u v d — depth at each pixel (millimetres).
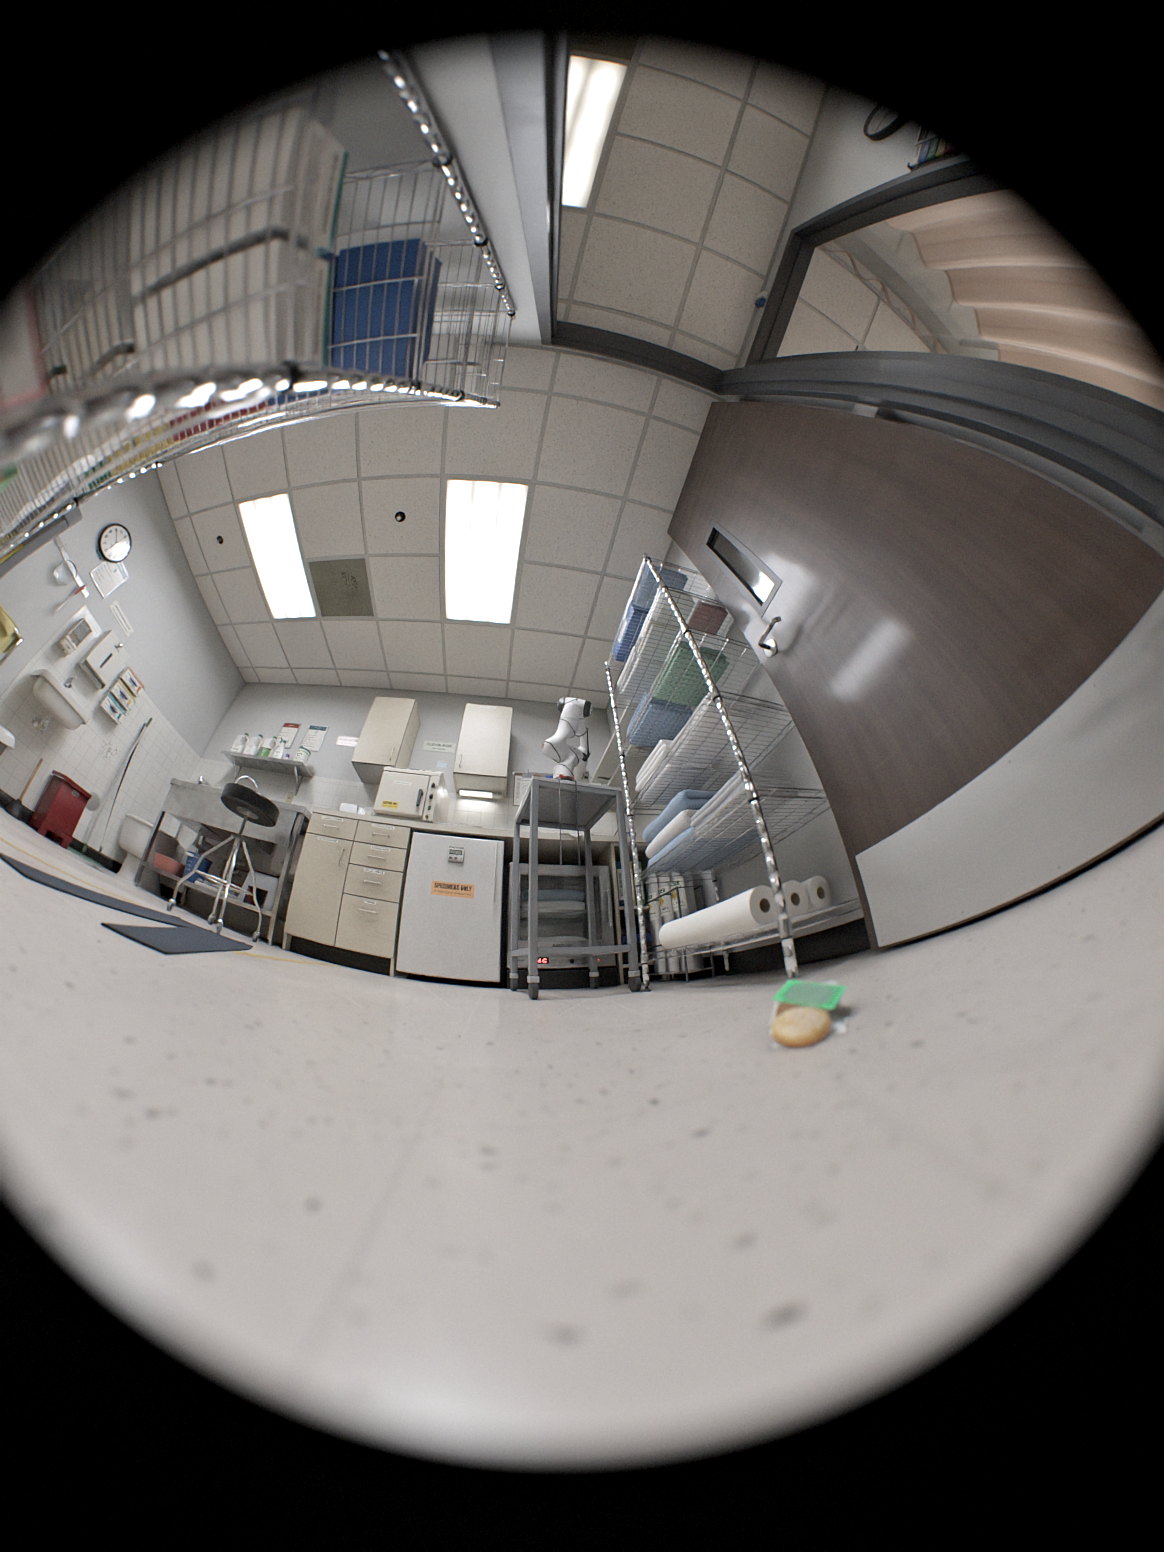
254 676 2818
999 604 247
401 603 2426
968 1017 83
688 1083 192
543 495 1824
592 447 1552
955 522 292
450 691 3280
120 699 1139
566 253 514
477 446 1513
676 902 1447
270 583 2021
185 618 1750
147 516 952
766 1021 325
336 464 1418
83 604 658
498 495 1810
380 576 2199
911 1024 129
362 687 3153
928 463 297
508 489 1780
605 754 2461
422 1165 81
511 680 3207
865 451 456
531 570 2293
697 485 1438
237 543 1632
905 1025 133
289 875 1763
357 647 2731
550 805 1758
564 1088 213
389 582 2255
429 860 1767
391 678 3083
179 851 1637
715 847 1101
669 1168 82
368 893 1571
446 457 1547
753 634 1112
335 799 2423
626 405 1311
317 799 2379
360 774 2466
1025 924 130
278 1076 121
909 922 419
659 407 1301
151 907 612
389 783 1985
